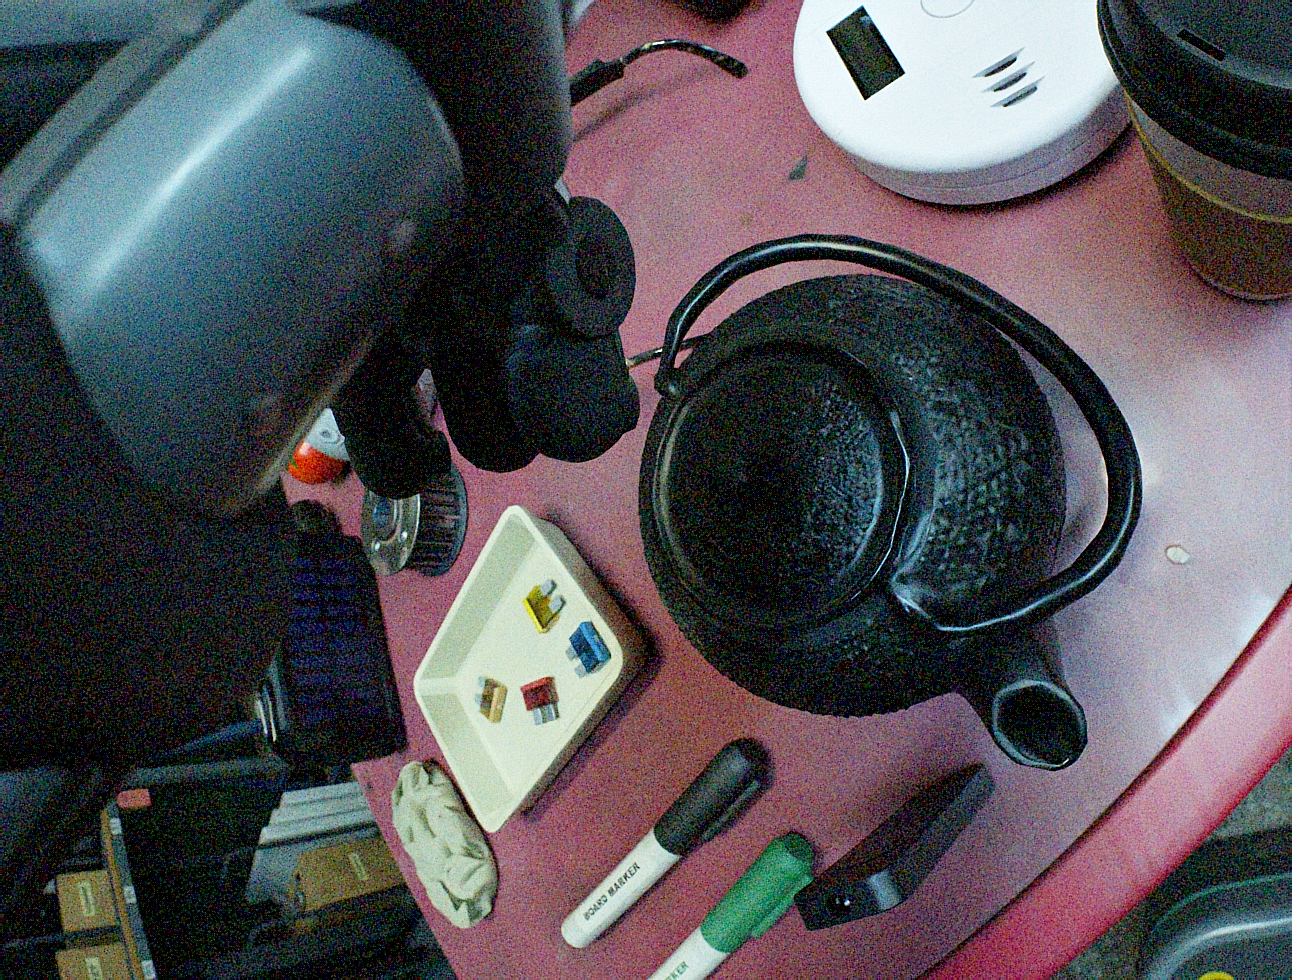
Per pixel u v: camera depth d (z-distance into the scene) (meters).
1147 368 0.154
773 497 0.138
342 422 0.099
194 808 1.997
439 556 0.354
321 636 0.372
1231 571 0.135
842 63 0.186
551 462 0.314
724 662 0.158
